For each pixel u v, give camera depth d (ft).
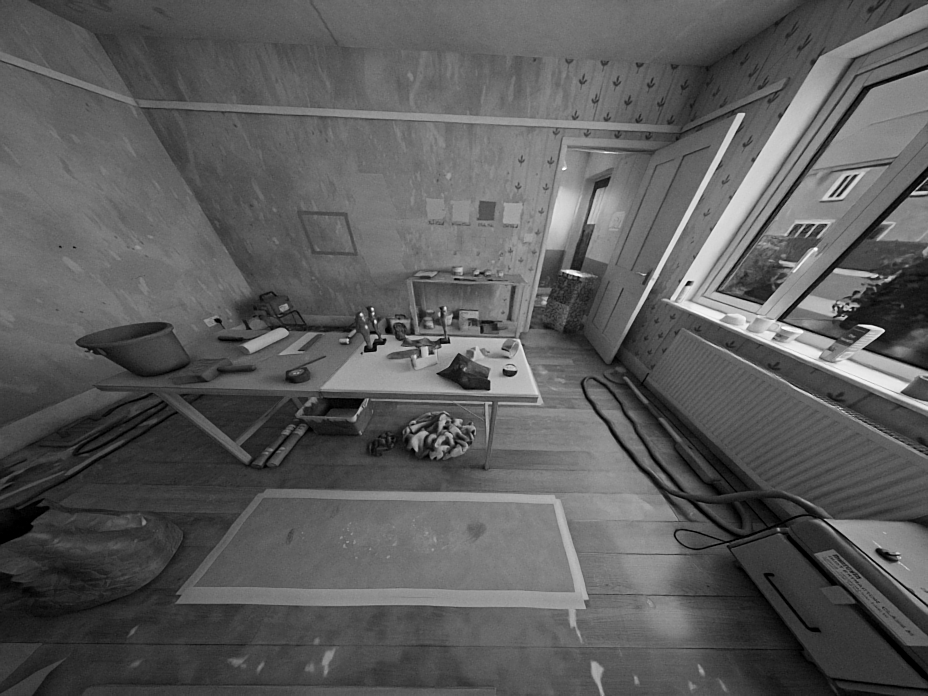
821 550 2.407
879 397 2.985
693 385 5.184
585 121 5.939
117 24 4.875
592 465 4.600
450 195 7.007
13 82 4.291
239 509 3.698
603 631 2.717
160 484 3.990
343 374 3.223
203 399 5.824
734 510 3.949
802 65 3.826
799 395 3.491
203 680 2.340
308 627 2.665
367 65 5.418
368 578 3.034
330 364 3.430
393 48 5.242
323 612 2.770
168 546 2.981
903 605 1.953
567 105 5.807
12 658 2.412
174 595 2.847
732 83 4.894
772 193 4.607
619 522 3.726
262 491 3.949
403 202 7.127
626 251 7.418
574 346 9.107
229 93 5.711
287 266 8.388
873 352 3.404
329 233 7.690
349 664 2.454
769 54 4.276
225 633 2.604
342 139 6.229
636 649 2.609
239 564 3.107
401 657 2.505
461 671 2.441
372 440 4.930
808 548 2.499
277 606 2.799
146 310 6.135
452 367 3.196
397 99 5.759
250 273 8.559
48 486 3.845
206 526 3.481
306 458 4.511
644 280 6.326
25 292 4.480
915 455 2.563
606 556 3.335
